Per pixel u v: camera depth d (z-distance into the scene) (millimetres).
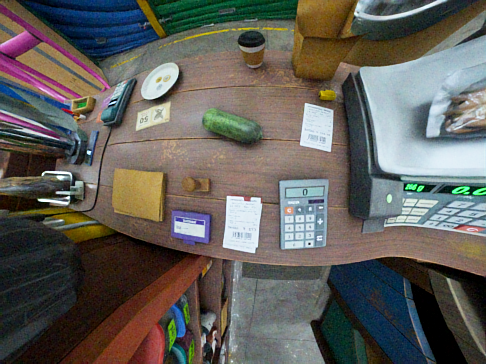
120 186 405
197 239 360
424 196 226
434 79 201
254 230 348
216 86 391
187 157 392
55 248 117
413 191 225
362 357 642
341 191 331
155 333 264
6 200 480
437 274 357
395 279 438
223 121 329
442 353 580
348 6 204
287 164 354
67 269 112
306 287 1161
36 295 99
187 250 380
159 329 263
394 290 440
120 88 414
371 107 217
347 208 327
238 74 384
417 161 196
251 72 379
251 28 1374
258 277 1229
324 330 913
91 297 196
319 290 1138
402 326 431
